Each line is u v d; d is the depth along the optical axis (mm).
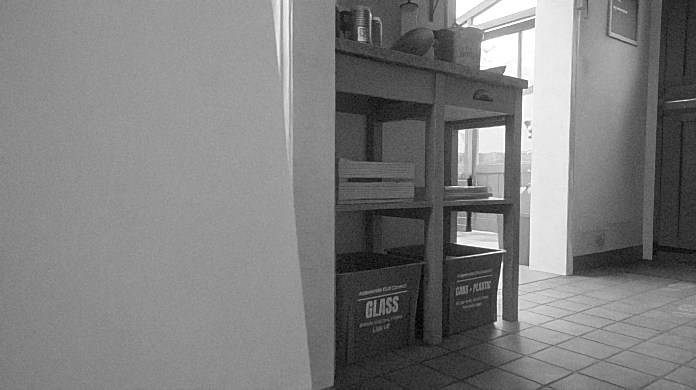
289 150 1158
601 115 2934
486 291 1768
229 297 575
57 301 428
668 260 3233
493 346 1564
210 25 543
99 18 449
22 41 402
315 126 1190
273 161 624
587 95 2823
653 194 3290
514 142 1800
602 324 1818
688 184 3158
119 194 467
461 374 1338
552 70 2765
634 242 3273
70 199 433
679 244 3182
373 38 1444
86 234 445
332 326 1244
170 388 517
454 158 2047
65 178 429
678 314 1967
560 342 1613
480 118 1893
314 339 1211
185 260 526
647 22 3259
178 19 512
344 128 1761
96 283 453
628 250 3211
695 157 3126
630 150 3187
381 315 1458
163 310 508
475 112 1755
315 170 1195
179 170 517
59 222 427
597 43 2868
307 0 1164
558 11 2733
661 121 3245
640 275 2764
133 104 476
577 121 2767
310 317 1201
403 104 1712
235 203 577
